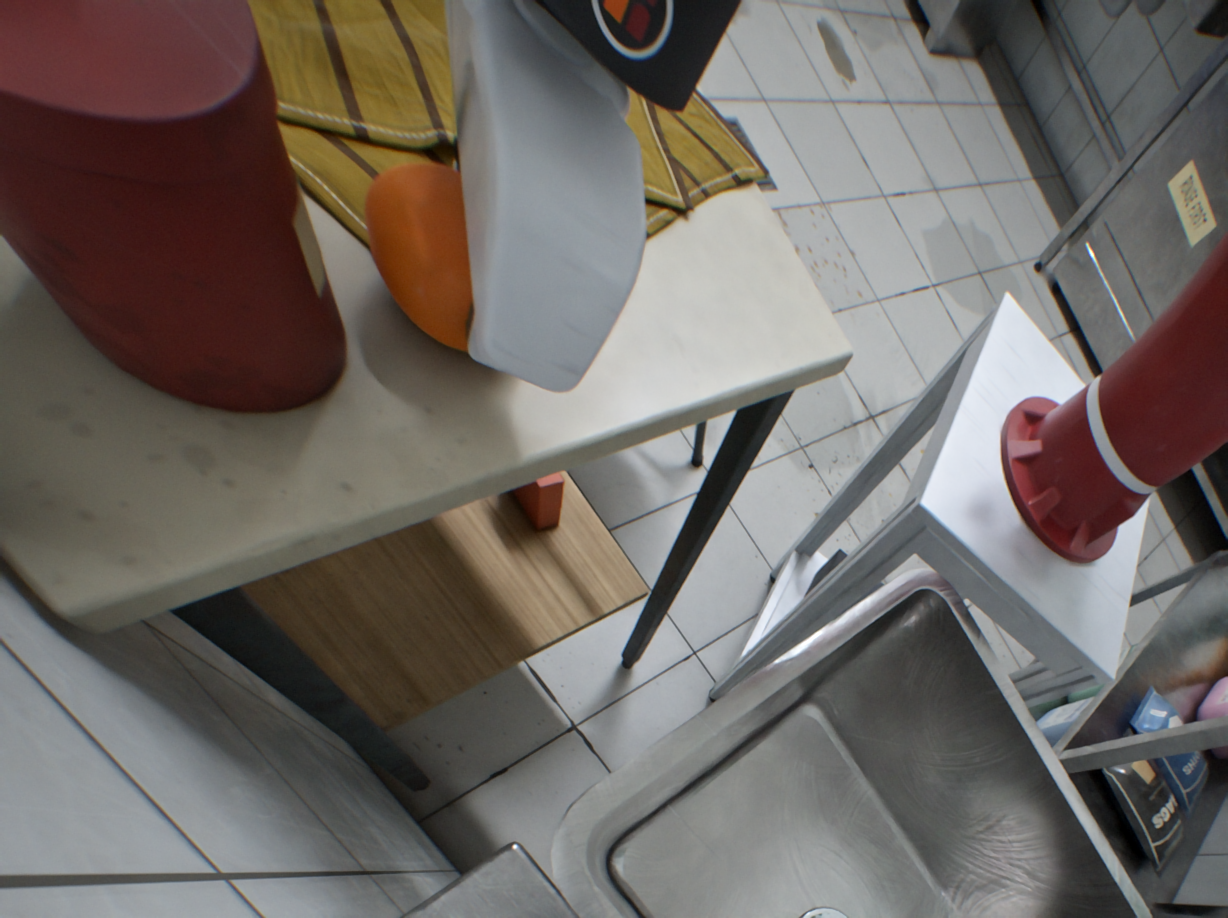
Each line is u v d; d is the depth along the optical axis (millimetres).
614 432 322
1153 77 1981
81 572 207
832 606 719
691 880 355
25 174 154
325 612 598
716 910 360
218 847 197
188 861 172
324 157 267
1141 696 1023
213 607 267
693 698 1126
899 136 1776
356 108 278
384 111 284
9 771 130
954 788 380
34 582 202
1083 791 894
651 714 1078
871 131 1710
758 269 394
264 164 179
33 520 204
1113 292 1947
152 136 152
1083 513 603
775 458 1326
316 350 235
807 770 410
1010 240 2002
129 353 208
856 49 1740
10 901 104
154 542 219
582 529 749
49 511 206
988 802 367
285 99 263
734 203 393
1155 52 1947
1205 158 1624
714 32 163
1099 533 617
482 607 674
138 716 219
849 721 410
